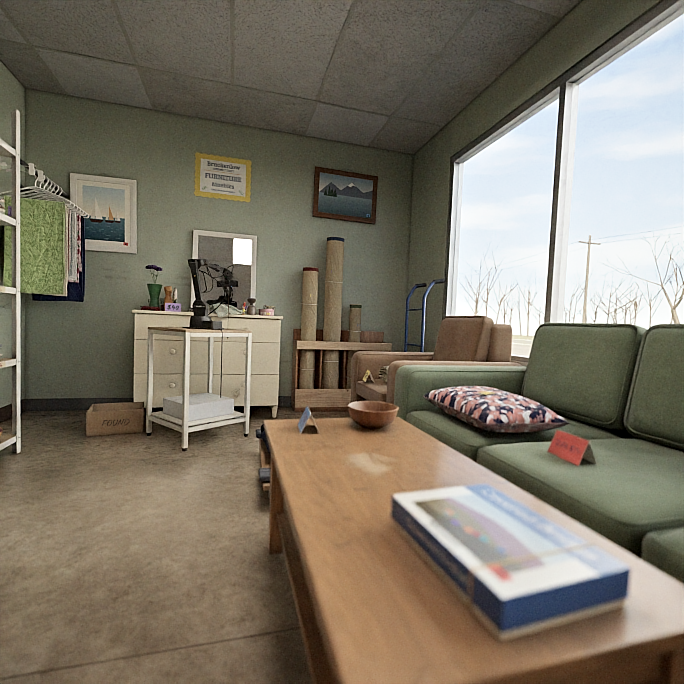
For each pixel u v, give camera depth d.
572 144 2.116
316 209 3.585
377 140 3.571
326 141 3.593
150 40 2.395
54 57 2.593
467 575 0.486
